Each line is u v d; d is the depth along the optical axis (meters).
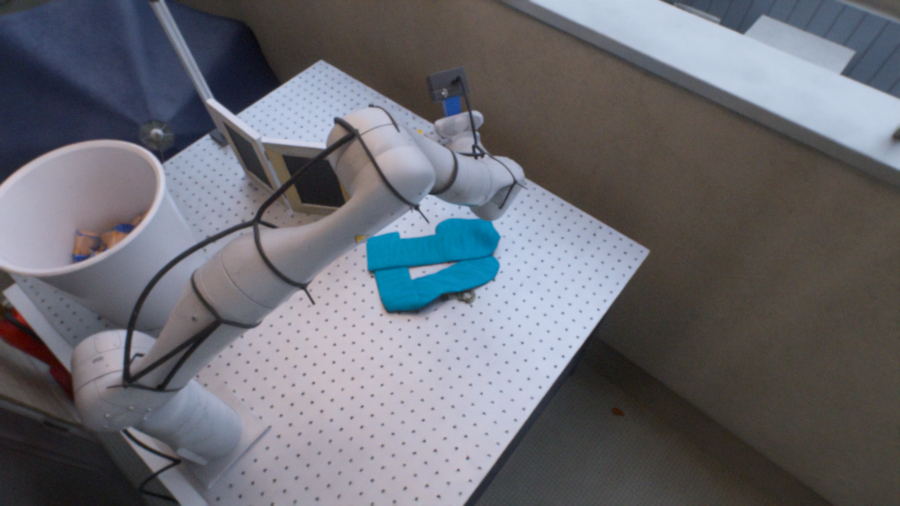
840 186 0.844
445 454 0.846
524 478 1.486
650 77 0.948
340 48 1.622
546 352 0.943
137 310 0.525
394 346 0.950
